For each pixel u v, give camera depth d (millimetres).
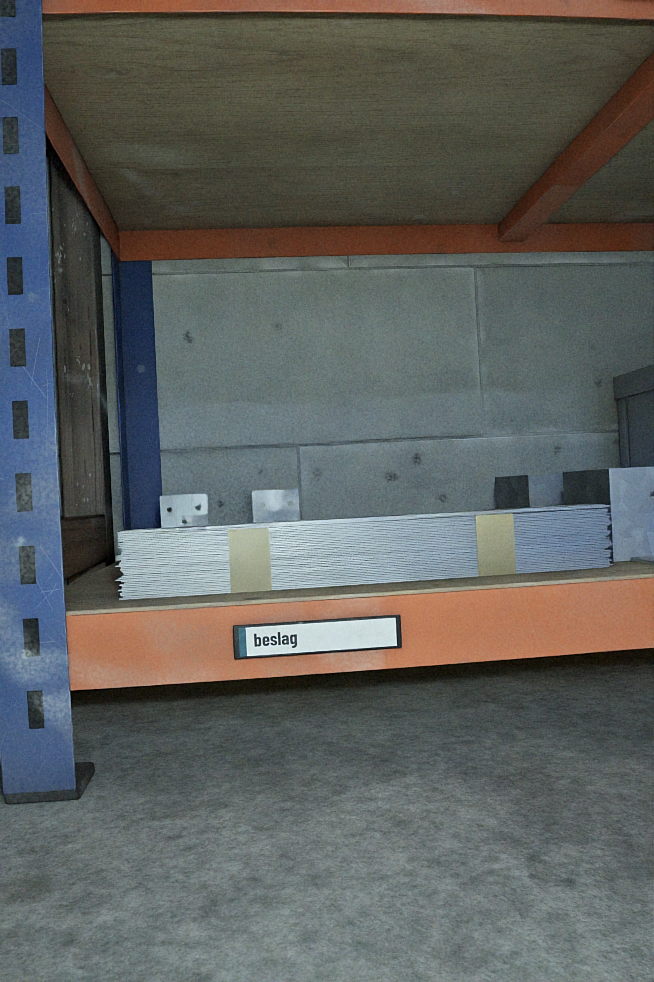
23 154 398
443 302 881
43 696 396
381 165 703
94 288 800
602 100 596
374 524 458
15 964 253
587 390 897
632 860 304
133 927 274
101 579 562
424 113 606
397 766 426
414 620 417
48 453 398
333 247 862
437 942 256
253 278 861
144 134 617
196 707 569
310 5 415
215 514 855
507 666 646
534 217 801
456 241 875
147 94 555
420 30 493
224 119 600
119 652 402
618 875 293
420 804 373
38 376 398
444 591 421
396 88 566
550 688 569
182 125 606
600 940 251
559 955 244
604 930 257
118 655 402
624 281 902
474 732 478
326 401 867
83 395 796
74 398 795
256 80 545
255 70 531
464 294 883
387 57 523
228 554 447
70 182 798
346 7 417
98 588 503
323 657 412
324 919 274
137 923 277
